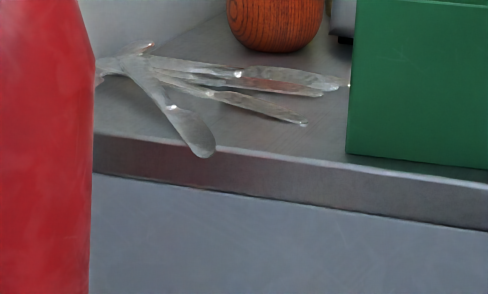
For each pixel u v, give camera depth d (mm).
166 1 1198
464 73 876
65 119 712
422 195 876
